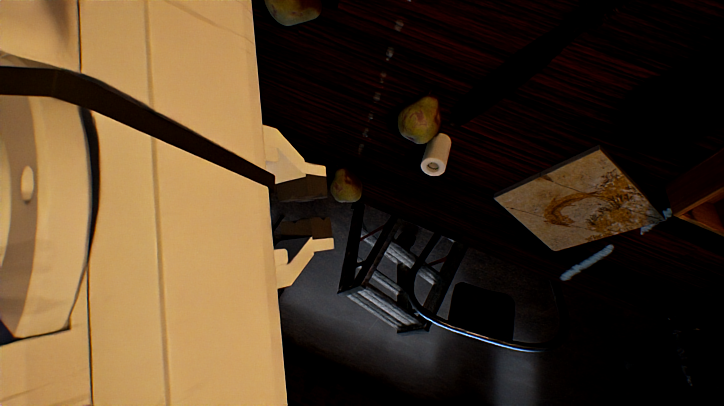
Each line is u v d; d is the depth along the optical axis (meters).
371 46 0.581
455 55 0.545
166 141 0.078
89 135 0.077
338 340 4.588
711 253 0.647
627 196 0.603
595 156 0.571
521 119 0.584
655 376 2.338
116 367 0.075
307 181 0.149
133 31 0.089
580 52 0.485
